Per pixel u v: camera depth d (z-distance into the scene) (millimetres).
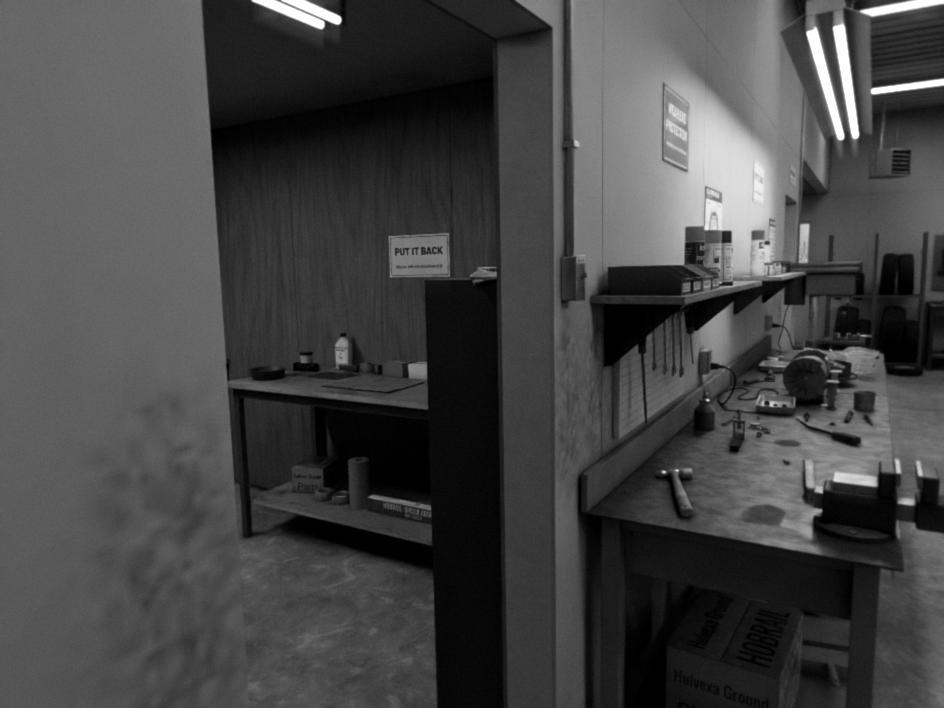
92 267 626
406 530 3364
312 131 4108
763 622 2011
